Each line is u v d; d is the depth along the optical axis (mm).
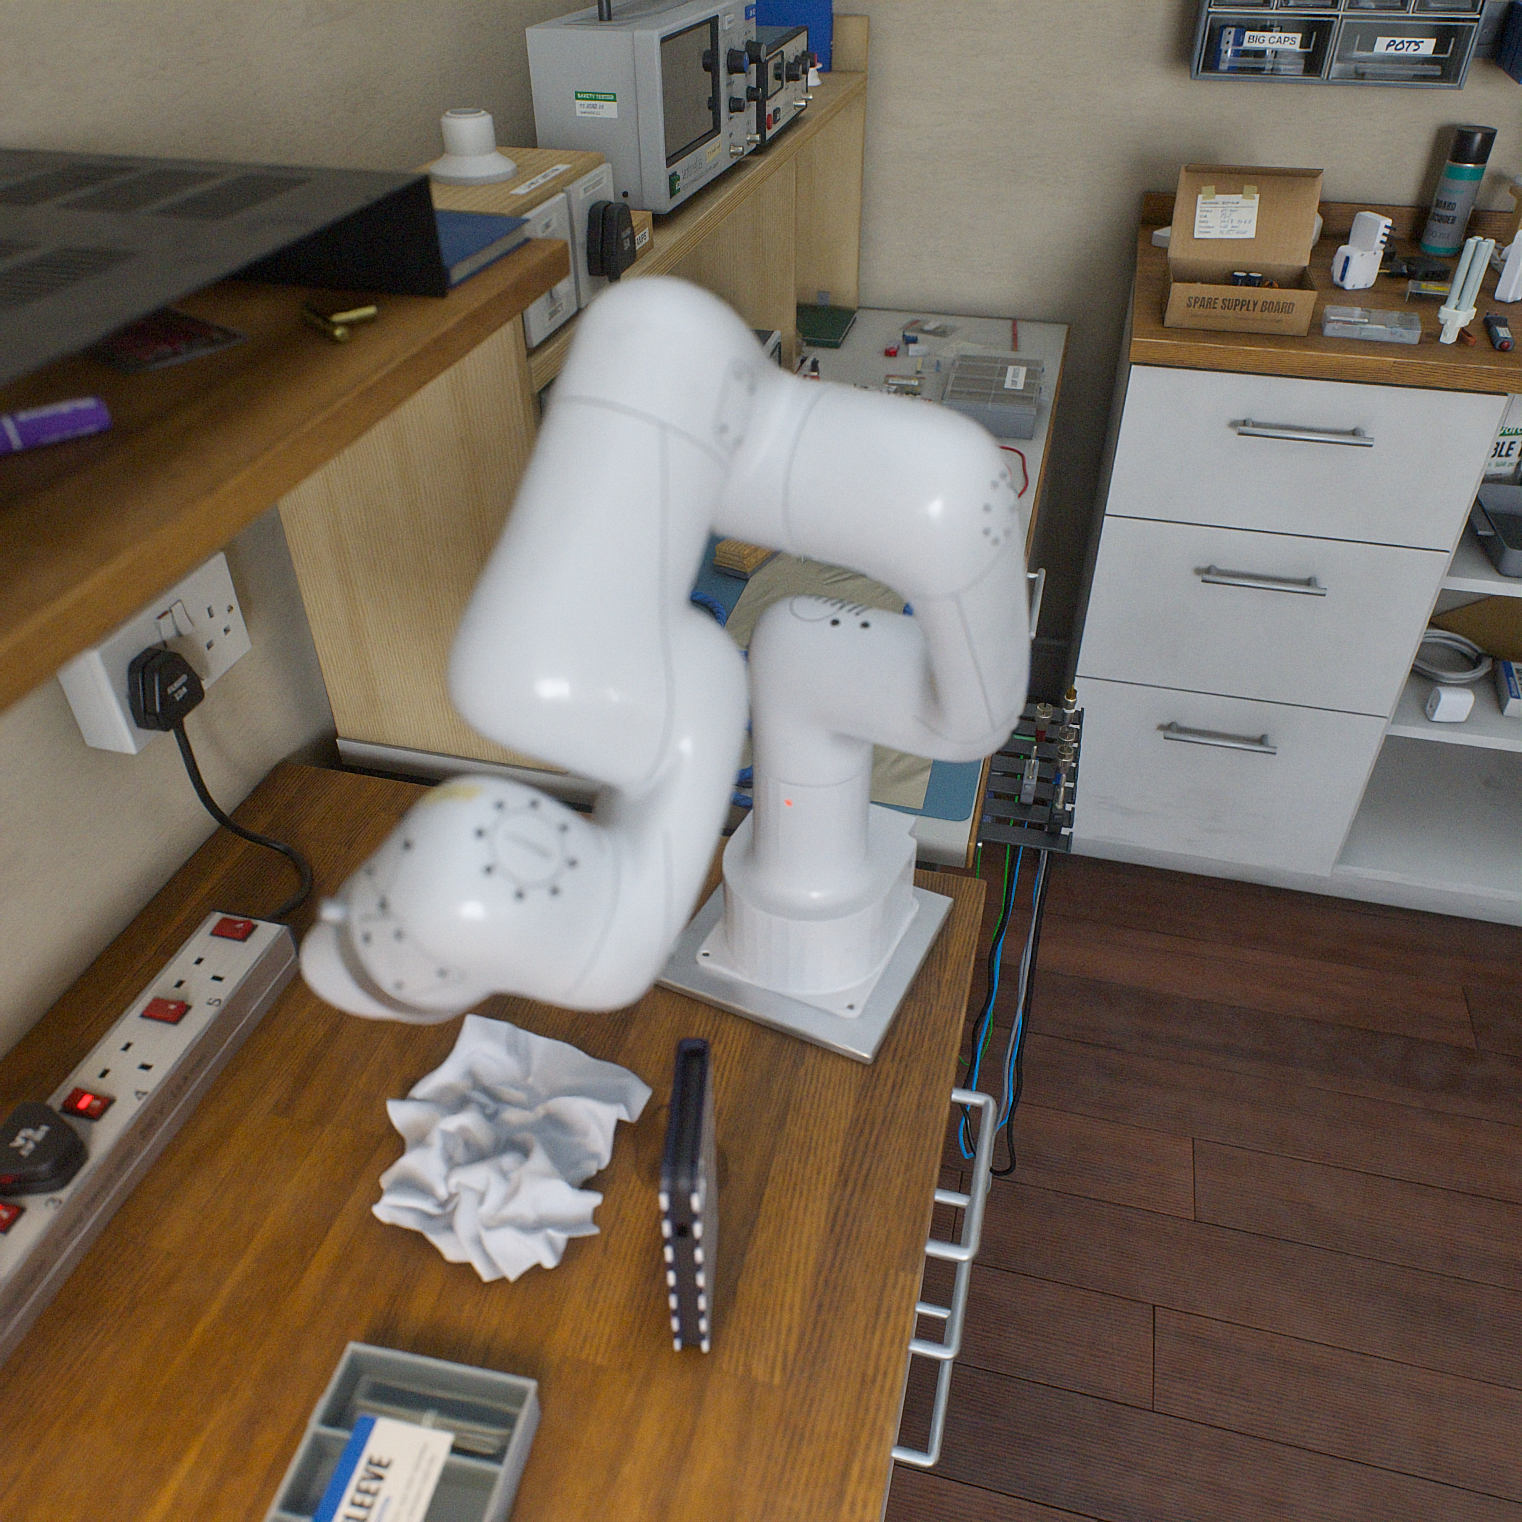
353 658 1074
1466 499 1535
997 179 1959
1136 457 1608
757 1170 773
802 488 544
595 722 477
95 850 905
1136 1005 1844
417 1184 756
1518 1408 1378
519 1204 715
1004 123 1909
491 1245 709
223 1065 835
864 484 531
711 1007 878
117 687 845
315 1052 848
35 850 849
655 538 478
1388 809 2034
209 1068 820
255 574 1039
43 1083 828
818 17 1823
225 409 558
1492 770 2115
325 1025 867
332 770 1098
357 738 1132
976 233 2014
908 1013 873
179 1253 730
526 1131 765
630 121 1116
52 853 865
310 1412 657
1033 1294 1486
